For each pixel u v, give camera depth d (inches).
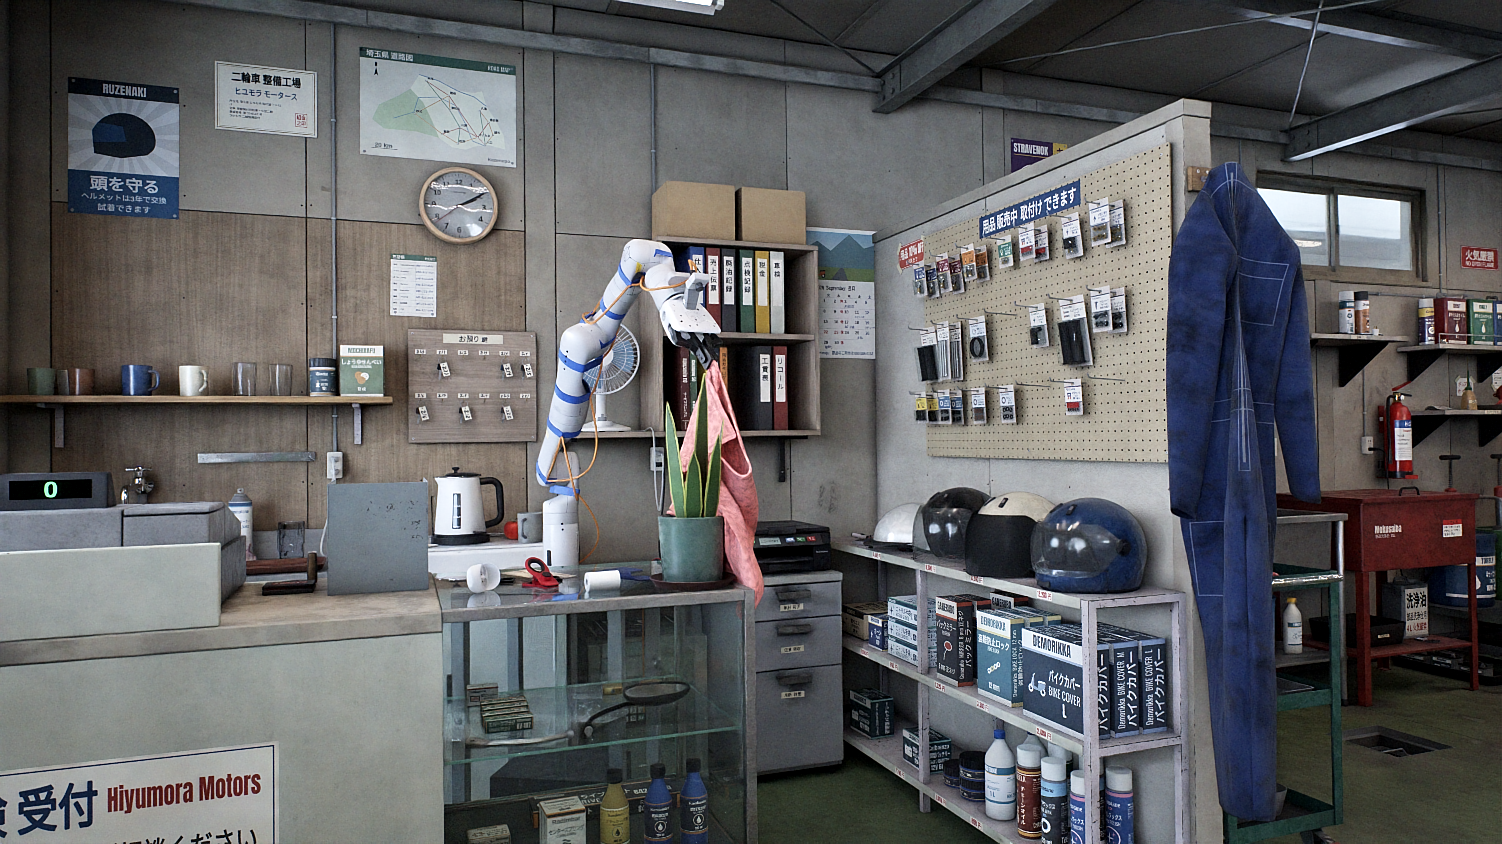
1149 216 96.65
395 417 128.70
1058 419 110.12
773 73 147.19
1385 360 194.57
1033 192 115.58
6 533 57.39
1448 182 202.05
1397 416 188.66
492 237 133.54
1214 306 87.88
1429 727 149.10
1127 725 92.84
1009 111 163.86
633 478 139.89
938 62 138.23
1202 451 87.93
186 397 113.18
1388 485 187.39
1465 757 135.29
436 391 129.94
